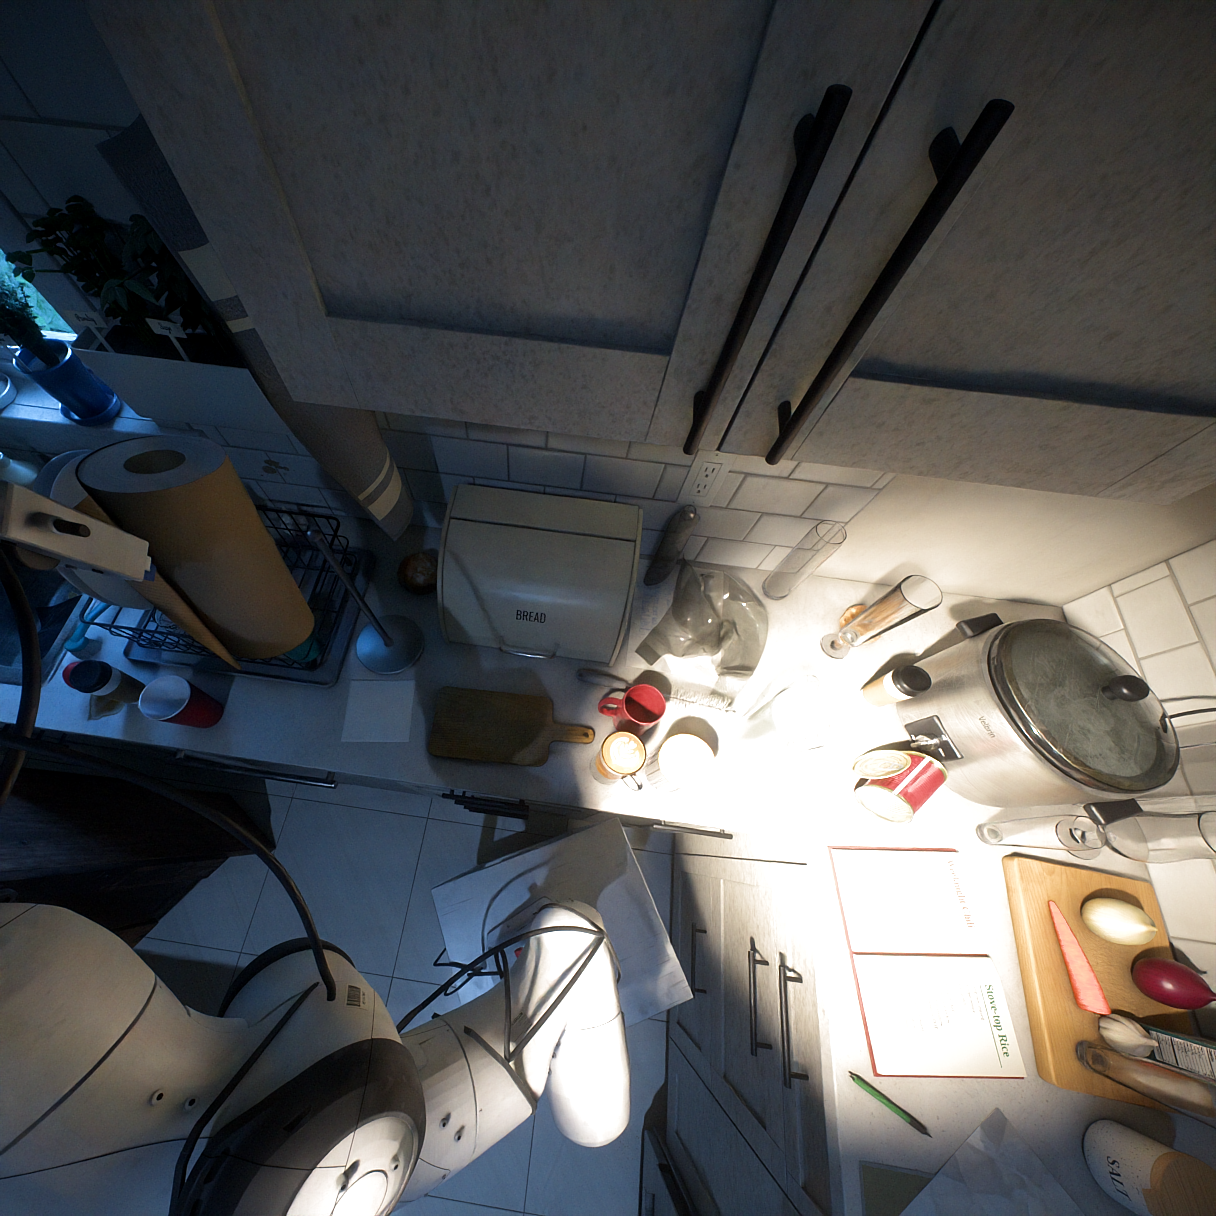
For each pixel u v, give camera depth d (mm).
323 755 763
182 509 331
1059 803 643
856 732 796
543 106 212
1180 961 670
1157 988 611
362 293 299
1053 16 169
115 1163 178
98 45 383
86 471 322
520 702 789
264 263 284
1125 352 270
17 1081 157
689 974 1235
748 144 210
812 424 333
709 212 238
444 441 724
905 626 876
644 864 1574
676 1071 1213
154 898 1162
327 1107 202
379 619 848
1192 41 173
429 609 869
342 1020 252
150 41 206
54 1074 166
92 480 315
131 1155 183
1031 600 896
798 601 892
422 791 1282
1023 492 670
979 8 170
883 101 193
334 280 294
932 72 184
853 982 658
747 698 815
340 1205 190
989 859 723
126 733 770
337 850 1570
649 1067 1365
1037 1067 623
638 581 901
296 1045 234
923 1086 615
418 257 275
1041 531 732
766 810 744
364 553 906
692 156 220
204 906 1499
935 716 717
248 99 223
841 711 810
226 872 1538
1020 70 181
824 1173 652
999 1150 592
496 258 270
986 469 347
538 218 250
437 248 270
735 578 909
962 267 244
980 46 177
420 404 364
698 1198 995
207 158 241
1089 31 175
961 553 803
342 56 206
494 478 785
